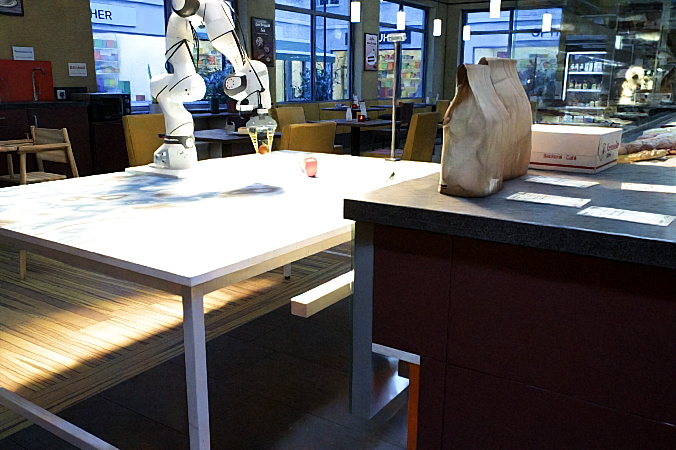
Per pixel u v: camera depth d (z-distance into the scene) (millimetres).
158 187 2194
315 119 9610
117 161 6316
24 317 2952
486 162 1102
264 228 1601
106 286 3406
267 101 2292
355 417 2104
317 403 2192
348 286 1328
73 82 6186
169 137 2511
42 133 3788
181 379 2358
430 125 5746
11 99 5675
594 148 1397
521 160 1338
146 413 2115
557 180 1299
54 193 2059
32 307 3082
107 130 6165
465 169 1102
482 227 957
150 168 2560
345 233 1672
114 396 2226
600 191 1183
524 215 961
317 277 3601
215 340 2714
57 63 6016
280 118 6323
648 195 1146
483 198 1099
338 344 2686
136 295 3269
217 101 7605
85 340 2700
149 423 2054
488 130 1077
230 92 2313
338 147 6465
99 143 6108
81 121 5722
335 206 1893
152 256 1337
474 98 1071
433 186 1220
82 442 1583
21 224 1617
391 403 2198
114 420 2069
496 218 942
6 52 5589
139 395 2235
